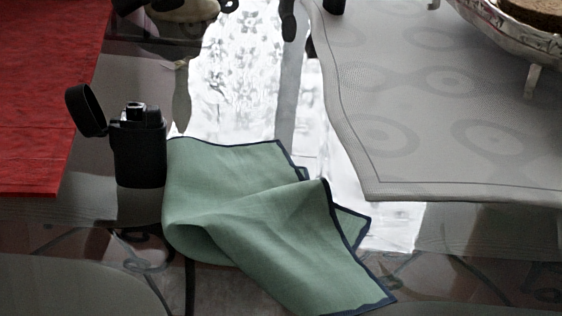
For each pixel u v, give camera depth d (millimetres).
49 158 444
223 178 439
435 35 676
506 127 528
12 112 489
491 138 512
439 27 694
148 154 412
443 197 443
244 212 375
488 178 465
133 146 407
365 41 651
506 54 648
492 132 520
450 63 622
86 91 402
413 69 605
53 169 434
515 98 571
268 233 369
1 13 639
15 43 586
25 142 458
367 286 365
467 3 598
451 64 620
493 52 650
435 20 710
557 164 487
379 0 750
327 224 394
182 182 418
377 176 458
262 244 359
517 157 491
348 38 654
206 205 413
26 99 507
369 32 670
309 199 395
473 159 485
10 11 645
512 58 641
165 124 408
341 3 692
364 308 352
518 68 623
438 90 574
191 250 373
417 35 673
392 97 557
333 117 522
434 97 562
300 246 374
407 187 450
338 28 673
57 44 590
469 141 506
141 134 402
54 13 648
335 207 420
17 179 422
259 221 373
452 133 514
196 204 412
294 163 462
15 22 624
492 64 626
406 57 626
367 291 361
